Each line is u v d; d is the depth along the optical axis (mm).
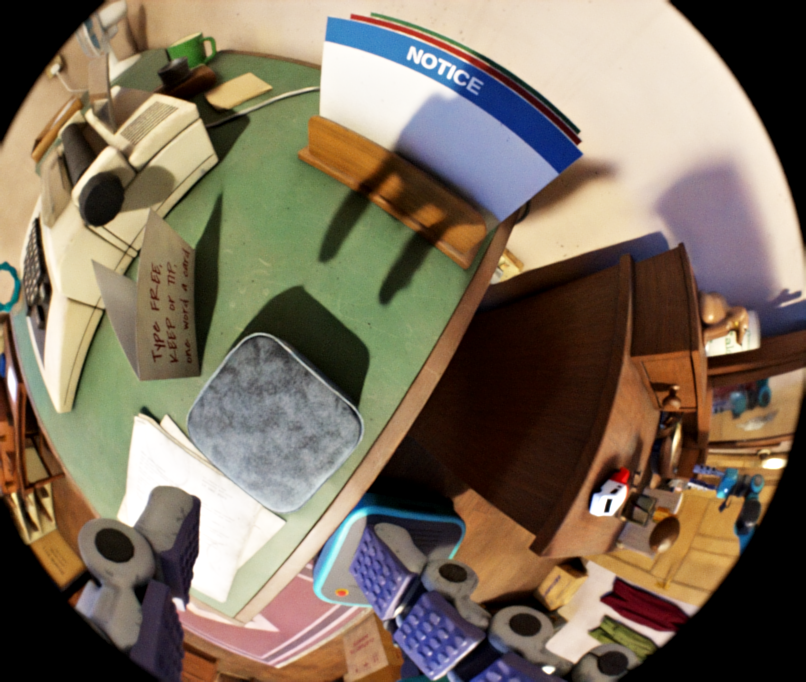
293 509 121
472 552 835
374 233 221
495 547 864
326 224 212
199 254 179
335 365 194
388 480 831
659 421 225
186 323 155
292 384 136
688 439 279
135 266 157
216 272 181
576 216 307
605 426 177
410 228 231
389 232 225
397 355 207
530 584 852
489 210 186
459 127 133
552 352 352
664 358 153
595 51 76
